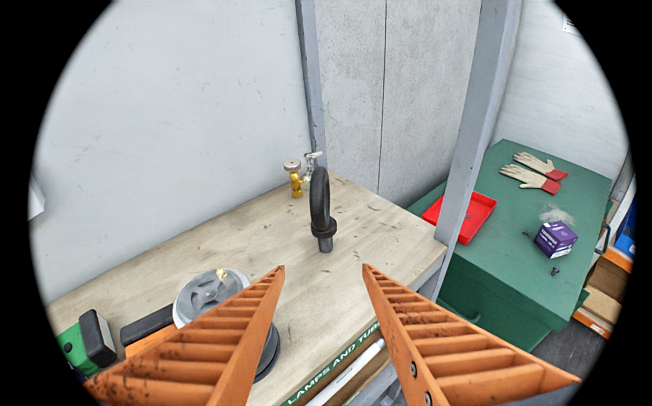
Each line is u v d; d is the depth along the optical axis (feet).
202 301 0.752
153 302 1.206
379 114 2.437
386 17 1.964
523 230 2.621
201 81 1.289
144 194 1.347
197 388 0.198
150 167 1.310
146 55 1.074
